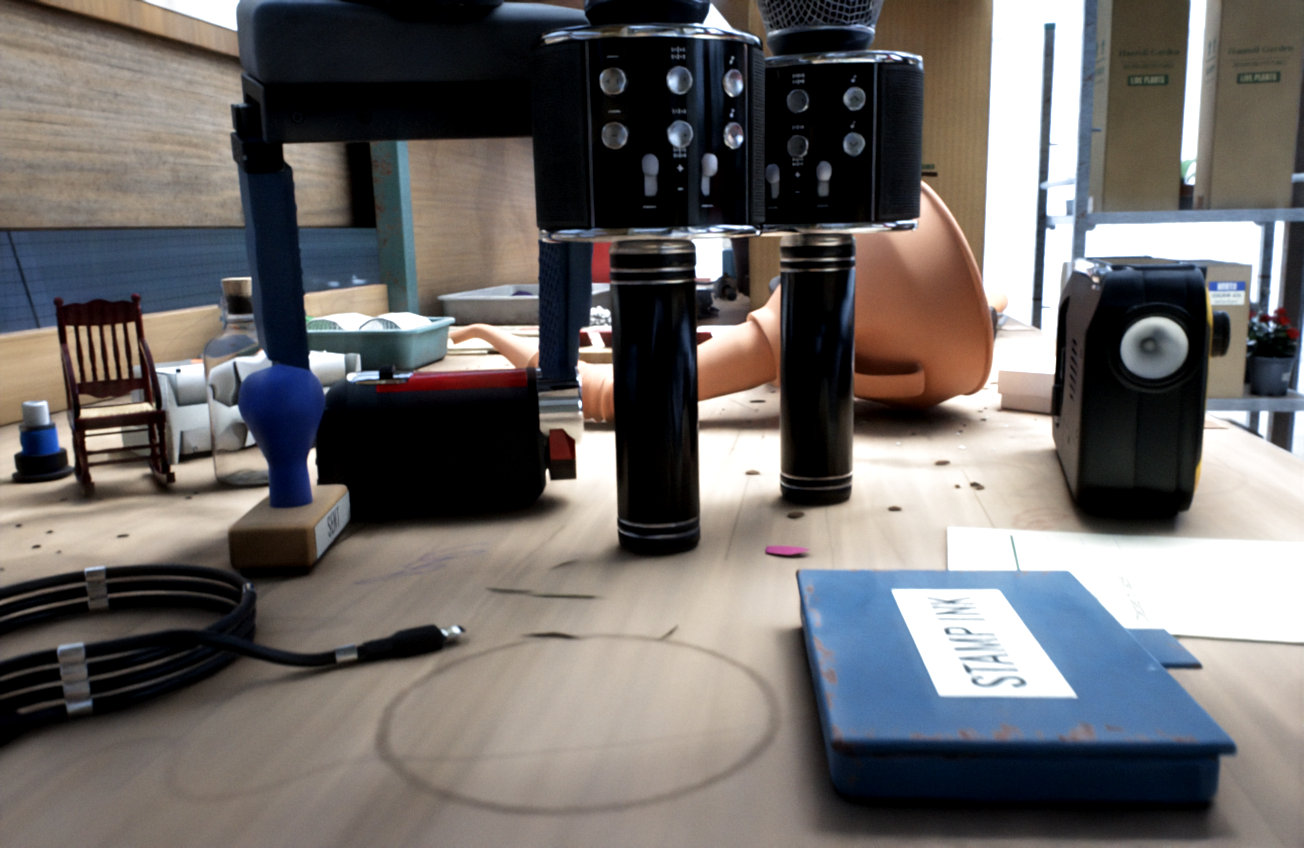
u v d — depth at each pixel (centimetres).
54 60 85.1
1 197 79.7
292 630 34.1
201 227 105.8
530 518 46.6
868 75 42.4
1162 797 22.5
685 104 36.2
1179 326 41.4
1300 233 330.9
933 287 61.9
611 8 36.8
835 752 23.2
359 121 40.3
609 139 36.1
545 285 49.4
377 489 46.5
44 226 84.2
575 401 47.0
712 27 36.1
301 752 26.1
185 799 24.0
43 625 35.1
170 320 92.1
